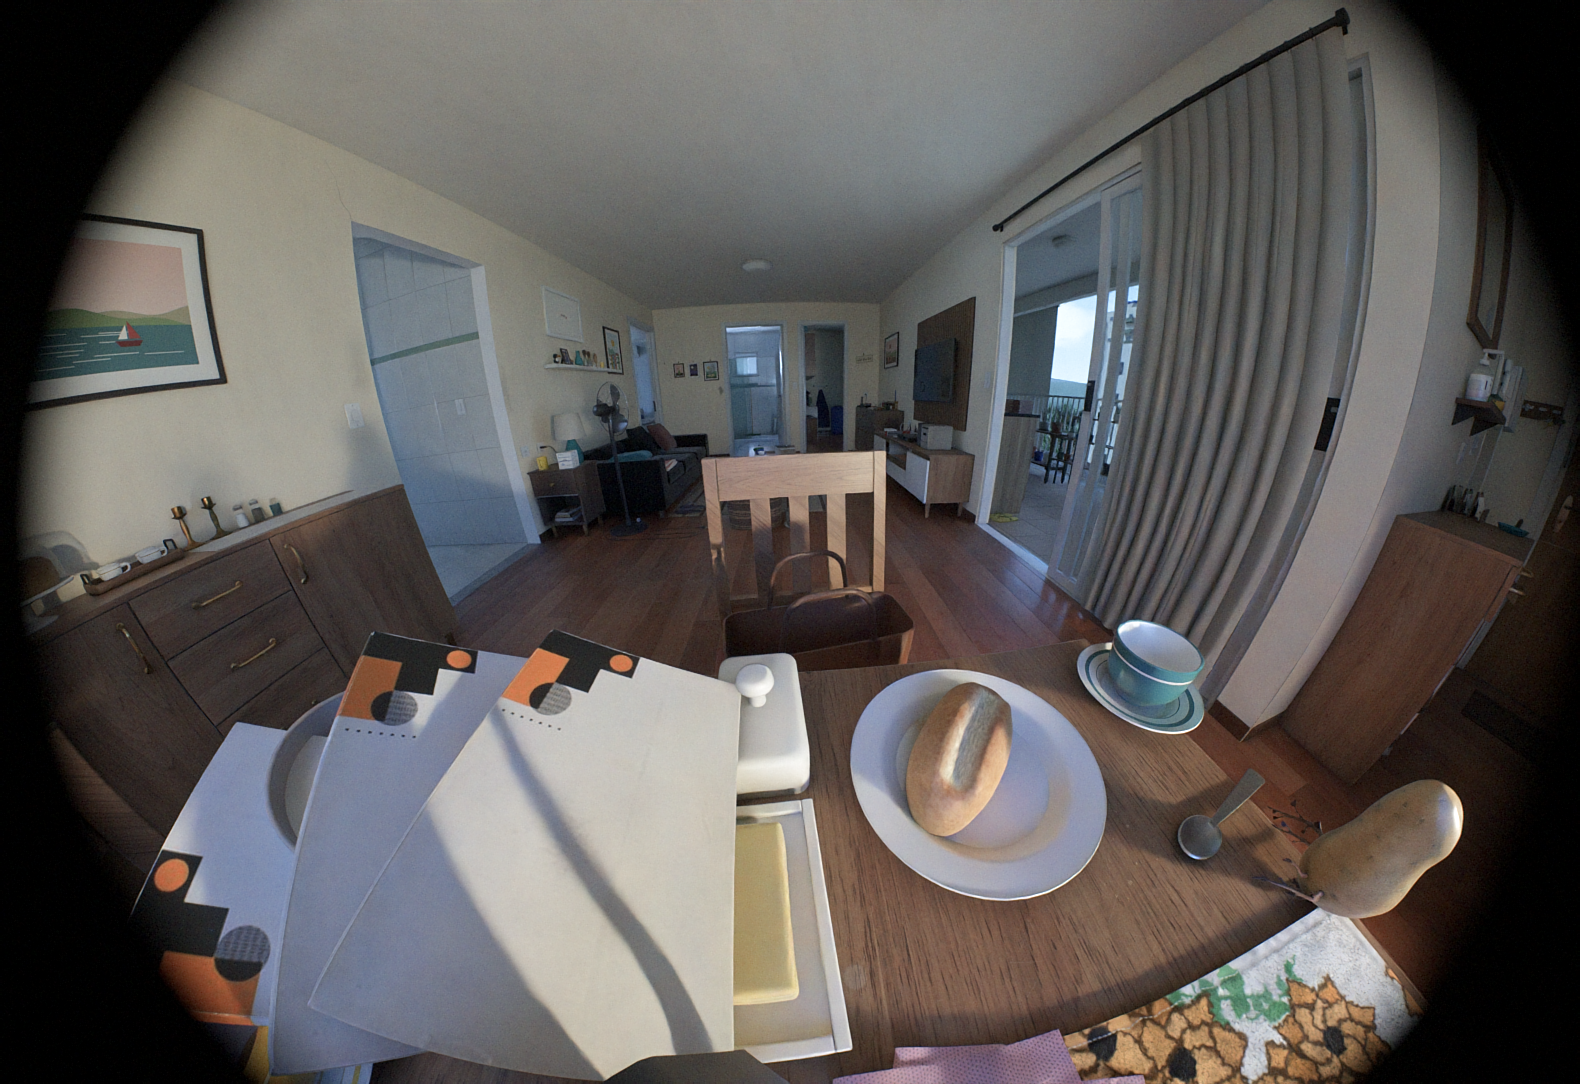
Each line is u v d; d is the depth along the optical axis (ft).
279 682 1.897
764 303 16.263
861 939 0.462
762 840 0.541
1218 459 2.896
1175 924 0.367
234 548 1.633
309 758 0.353
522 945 0.254
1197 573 3.192
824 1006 0.355
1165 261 3.099
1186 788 0.605
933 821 0.603
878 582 2.764
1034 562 6.881
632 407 14.213
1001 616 5.262
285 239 2.114
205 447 1.710
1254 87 1.392
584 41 2.347
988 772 0.625
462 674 0.582
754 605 2.664
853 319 16.810
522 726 0.500
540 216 6.050
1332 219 1.315
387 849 0.278
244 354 1.997
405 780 0.364
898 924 0.481
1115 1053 0.223
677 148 4.723
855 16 2.406
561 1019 0.206
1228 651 2.976
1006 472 9.310
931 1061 0.275
